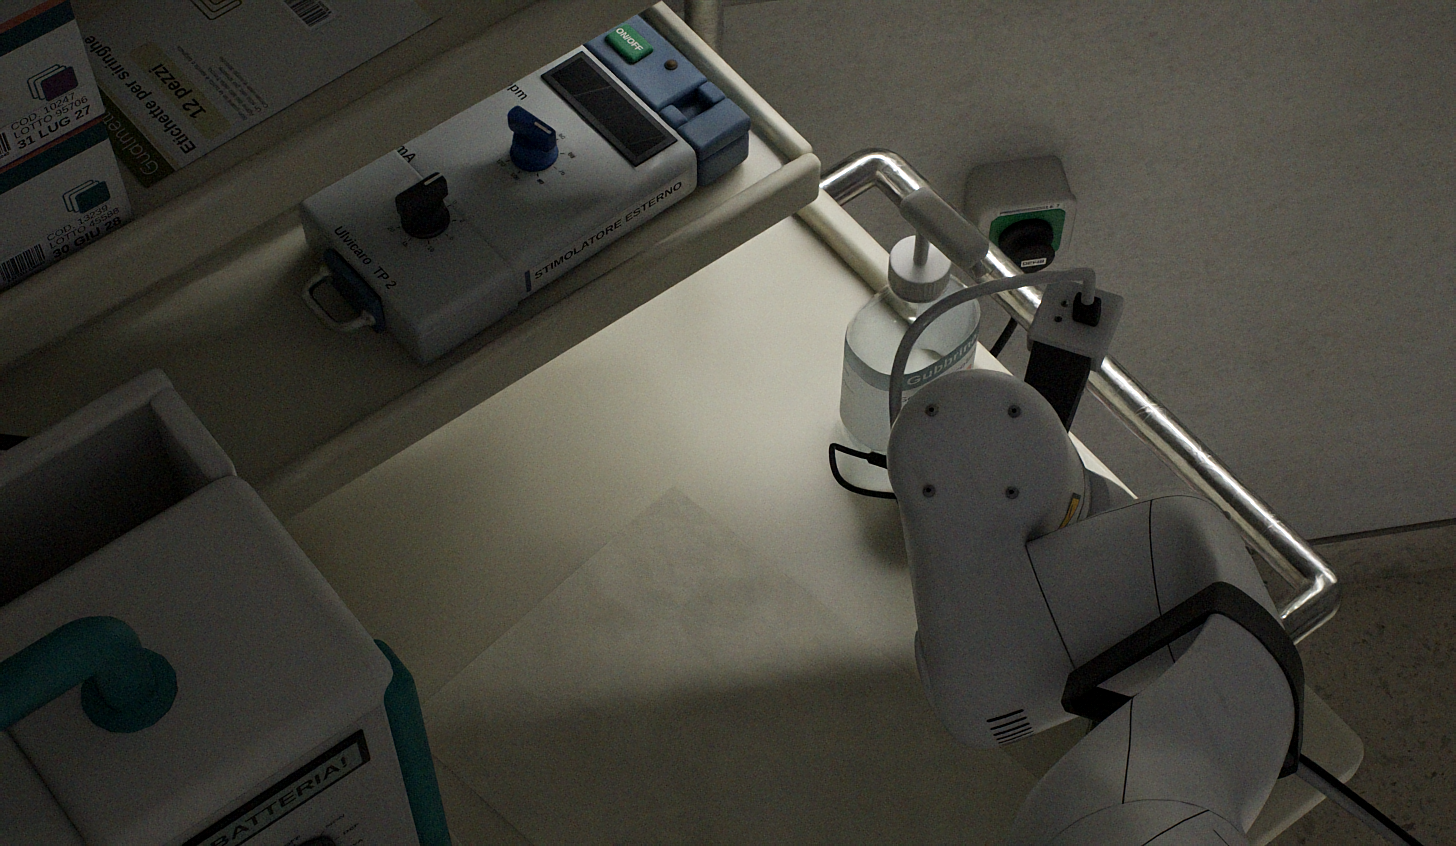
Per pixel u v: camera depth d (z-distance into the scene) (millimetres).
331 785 953
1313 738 1344
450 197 1263
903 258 1328
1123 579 991
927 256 1323
